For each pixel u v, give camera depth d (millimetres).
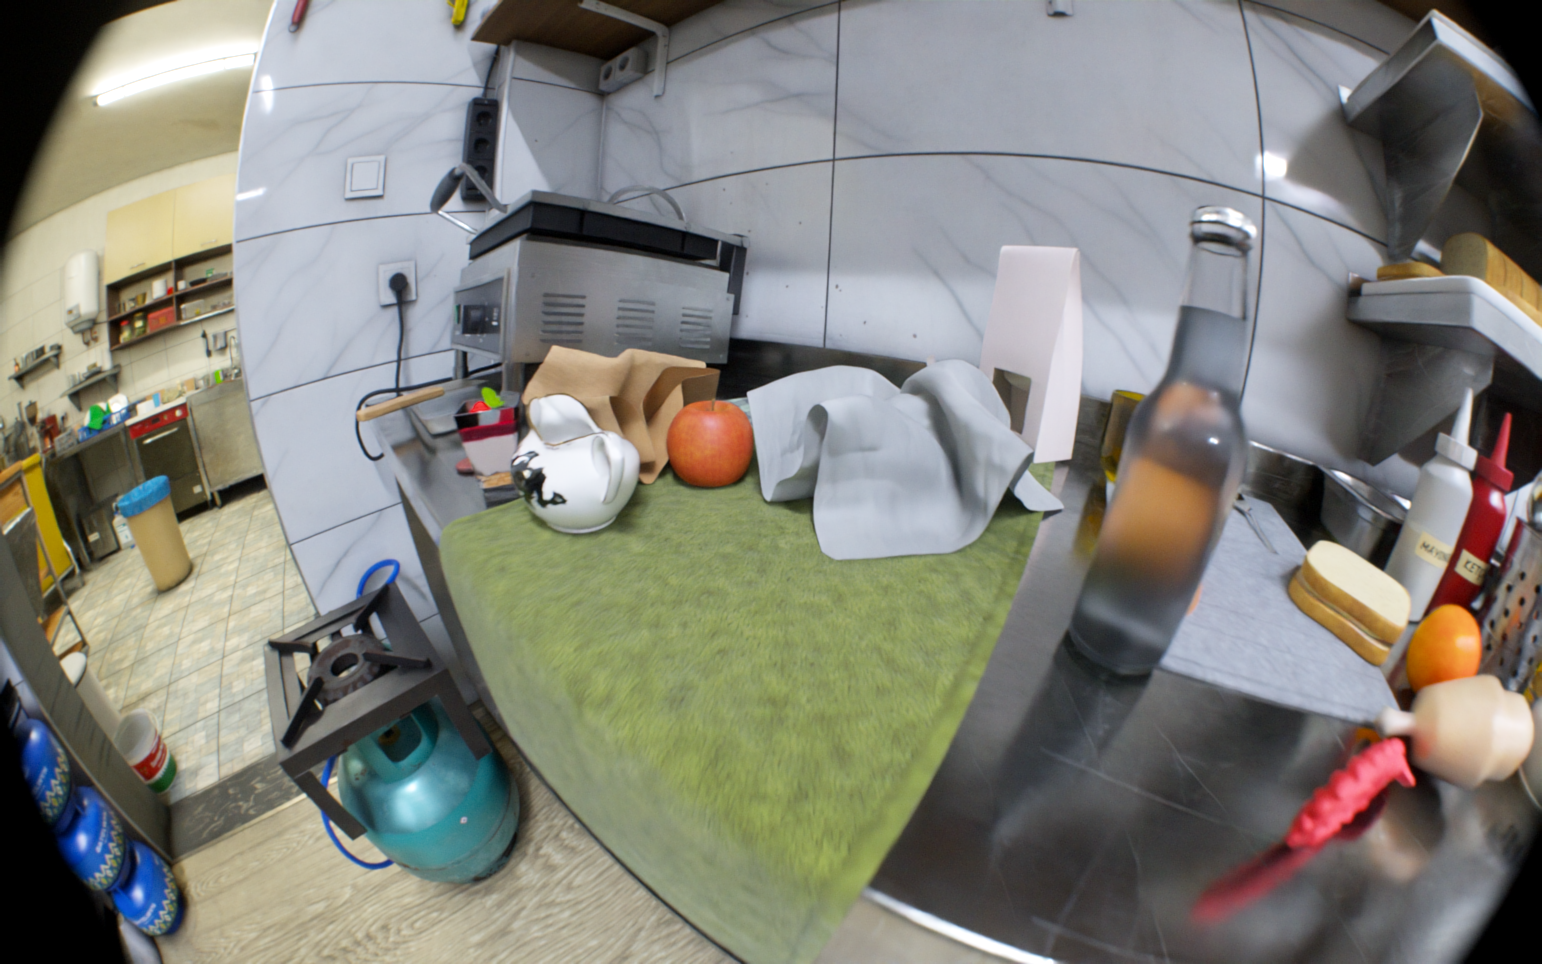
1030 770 130
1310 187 239
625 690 156
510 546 240
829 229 643
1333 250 246
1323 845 55
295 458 556
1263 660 153
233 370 1753
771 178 667
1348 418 287
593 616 194
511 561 226
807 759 135
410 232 646
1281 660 149
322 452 607
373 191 540
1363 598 138
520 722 259
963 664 178
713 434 306
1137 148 365
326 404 597
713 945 454
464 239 752
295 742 307
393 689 453
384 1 338
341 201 497
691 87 689
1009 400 508
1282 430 355
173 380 1279
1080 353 389
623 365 364
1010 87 423
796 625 201
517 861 636
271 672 382
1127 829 99
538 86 683
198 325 1396
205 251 1188
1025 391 481
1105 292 455
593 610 198
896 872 100
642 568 235
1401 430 202
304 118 350
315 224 469
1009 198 484
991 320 451
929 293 589
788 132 621
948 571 244
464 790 538
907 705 158
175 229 851
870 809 116
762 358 770
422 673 496
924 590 228
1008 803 119
